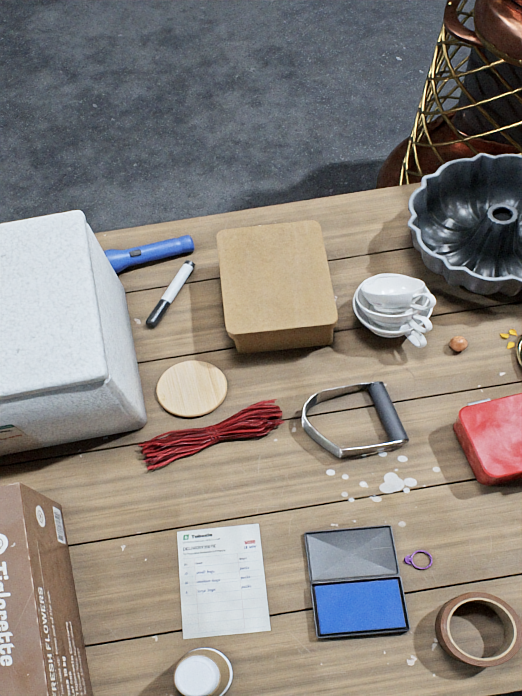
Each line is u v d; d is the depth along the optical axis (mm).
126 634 899
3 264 911
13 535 818
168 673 875
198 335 1093
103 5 2654
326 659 871
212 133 2321
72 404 890
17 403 856
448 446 987
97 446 1019
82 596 923
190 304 1120
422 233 1138
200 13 2600
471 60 1741
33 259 911
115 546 951
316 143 2274
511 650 820
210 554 937
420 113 1706
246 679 866
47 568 849
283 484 976
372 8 2554
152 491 983
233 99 2387
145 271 1155
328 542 933
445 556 919
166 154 2291
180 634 895
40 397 852
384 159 2226
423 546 926
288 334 1020
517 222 1048
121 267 1134
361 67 2419
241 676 868
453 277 1042
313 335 1031
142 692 866
